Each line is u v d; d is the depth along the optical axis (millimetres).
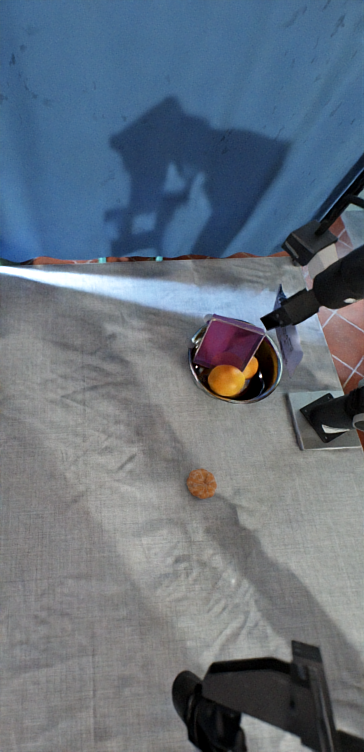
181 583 493
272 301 689
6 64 382
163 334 655
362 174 529
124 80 402
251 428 585
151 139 474
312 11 348
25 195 566
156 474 552
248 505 536
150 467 557
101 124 451
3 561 500
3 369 621
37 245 690
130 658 458
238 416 593
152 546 511
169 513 530
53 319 664
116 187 551
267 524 526
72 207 581
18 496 536
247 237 691
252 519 528
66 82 397
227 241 679
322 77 400
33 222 627
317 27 359
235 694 214
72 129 451
